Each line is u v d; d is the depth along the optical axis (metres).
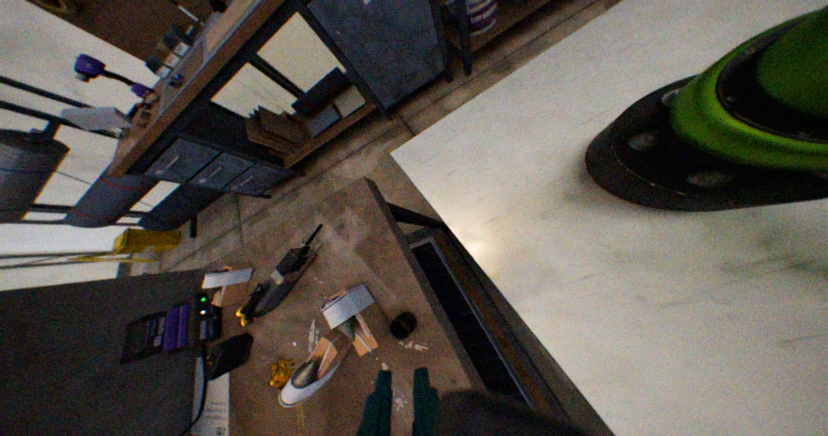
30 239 2.350
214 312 0.406
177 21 0.996
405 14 0.898
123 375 0.367
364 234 0.309
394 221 0.325
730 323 0.146
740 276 0.149
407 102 1.490
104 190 1.480
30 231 2.241
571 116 0.225
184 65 0.975
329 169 1.683
